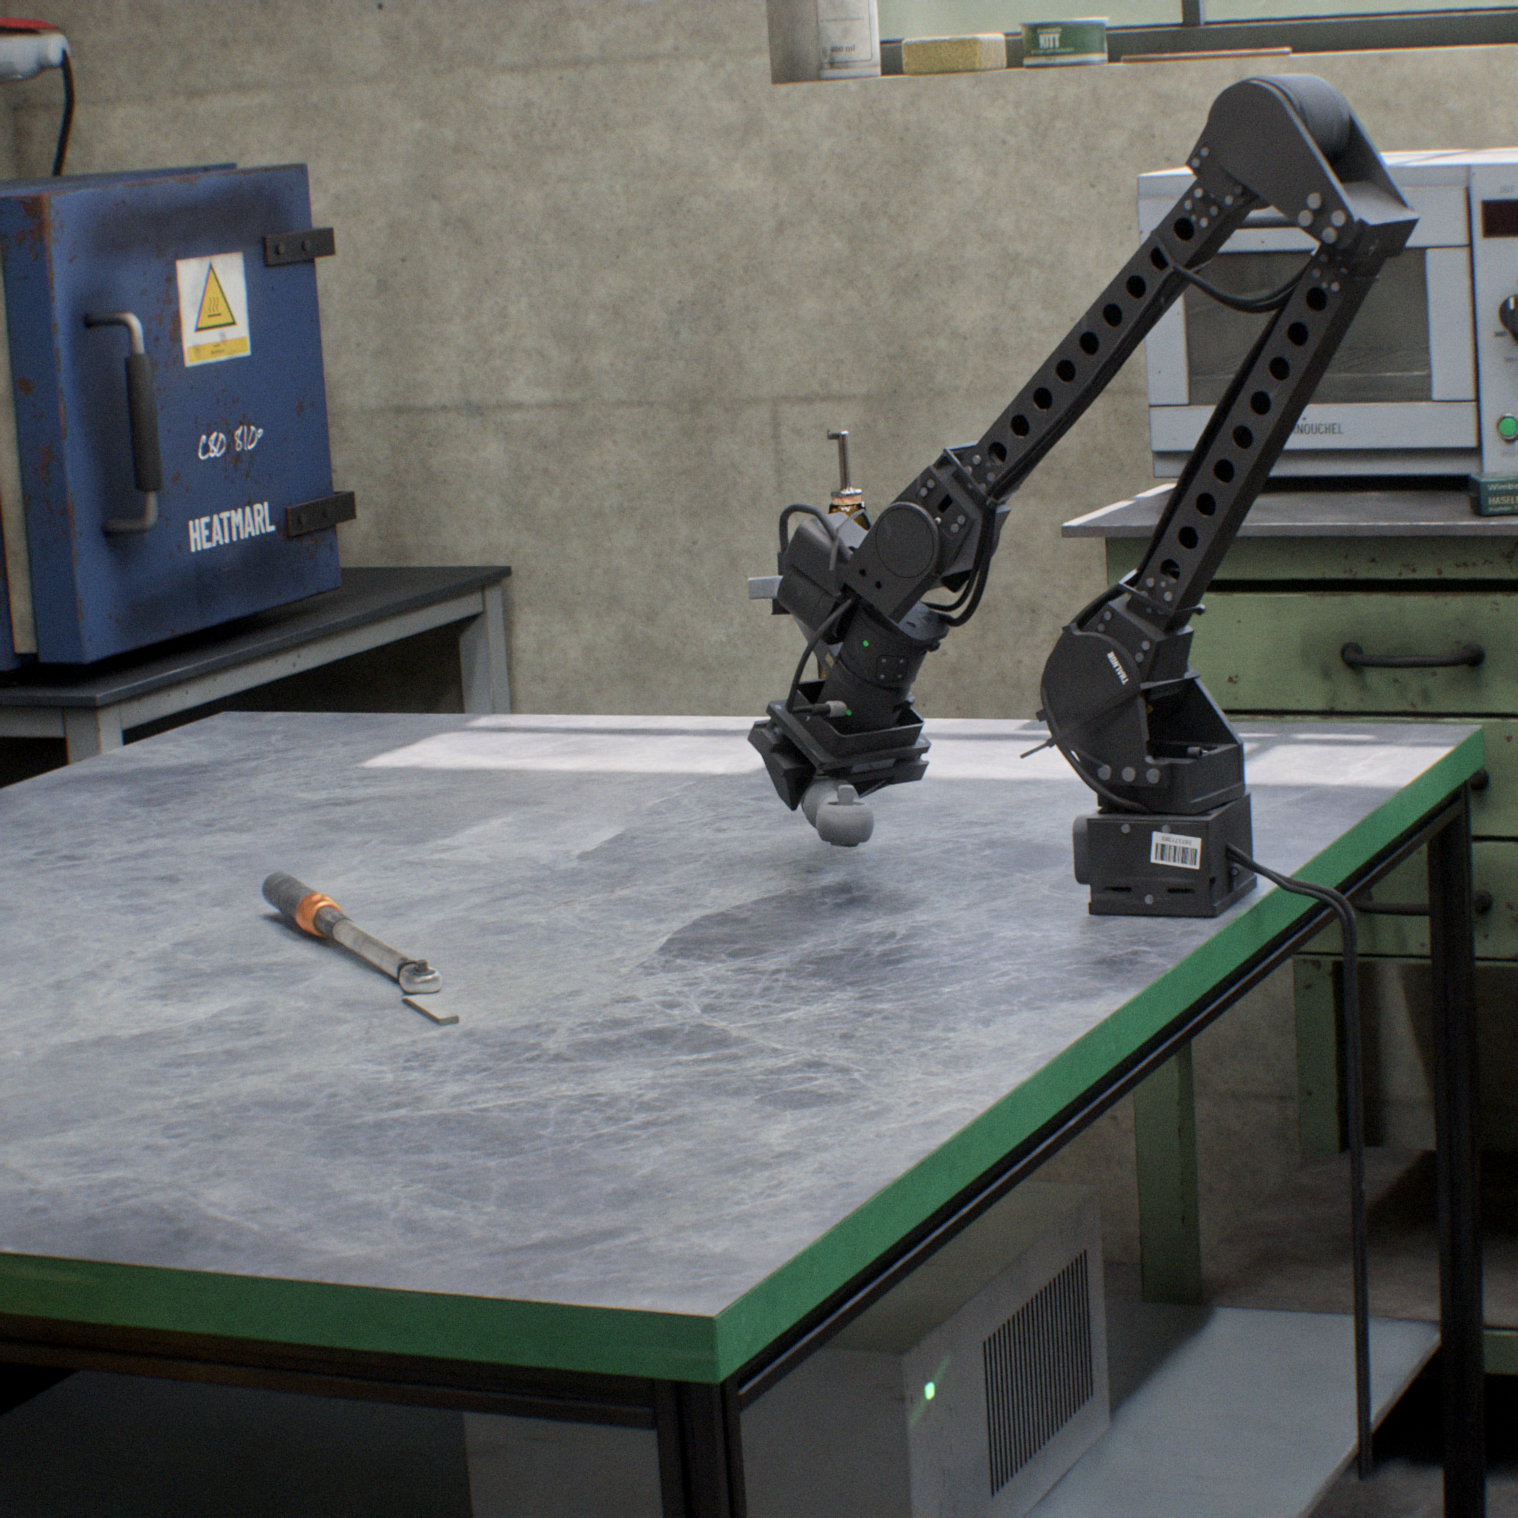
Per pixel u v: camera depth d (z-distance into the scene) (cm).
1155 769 253.6
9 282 356.6
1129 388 400.4
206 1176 208.1
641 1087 221.0
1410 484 354.0
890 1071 220.9
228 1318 191.1
